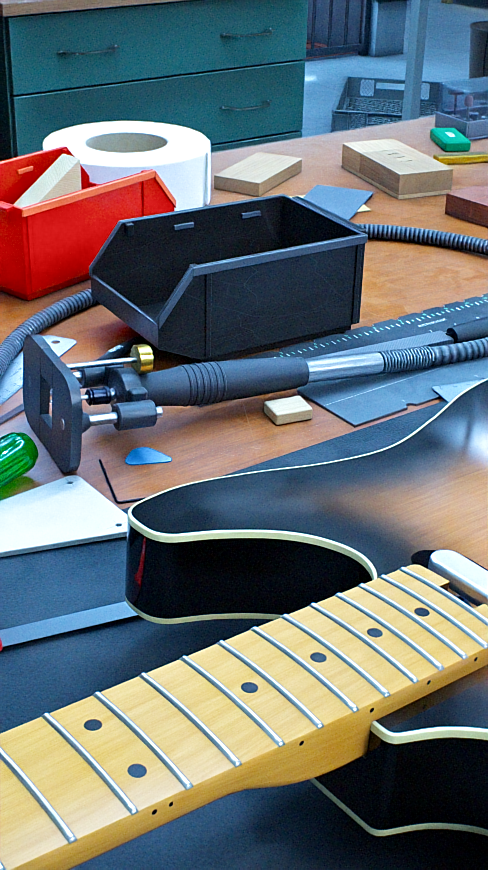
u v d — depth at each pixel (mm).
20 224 877
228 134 2548
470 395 657
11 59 2198
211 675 400
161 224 867
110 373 723
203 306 791
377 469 568
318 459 702
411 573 469
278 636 426
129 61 2340
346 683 404
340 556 505
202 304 790
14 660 536
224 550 510
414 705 411
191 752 368
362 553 498
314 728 383
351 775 416
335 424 747
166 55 2383
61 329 867
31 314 890
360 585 460
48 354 686
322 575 513
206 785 359
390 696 402
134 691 393
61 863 333
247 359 754
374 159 1190
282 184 1193
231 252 910
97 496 657
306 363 767
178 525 508
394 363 799
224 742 373
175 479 684
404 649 424
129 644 548
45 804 341
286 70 2568
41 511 642
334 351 834
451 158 1267
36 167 1003
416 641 429
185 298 781
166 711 384
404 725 401
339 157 1285
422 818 417
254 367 748
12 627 557
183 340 795
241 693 394
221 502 529
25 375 730
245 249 916
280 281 816
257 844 446
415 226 1089
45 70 2245
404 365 803
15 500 654
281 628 431
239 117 2547
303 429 741
